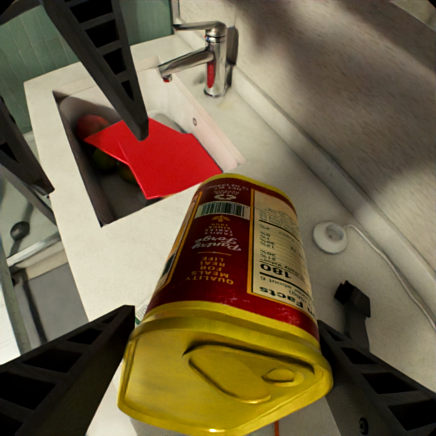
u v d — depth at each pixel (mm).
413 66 270
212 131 596
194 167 602
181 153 625
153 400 96
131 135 635
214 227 86
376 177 395
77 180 473
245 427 103
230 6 501
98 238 420
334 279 404
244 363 63
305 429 304
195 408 95
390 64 294
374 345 357
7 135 66
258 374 66
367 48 309
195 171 594
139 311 359
